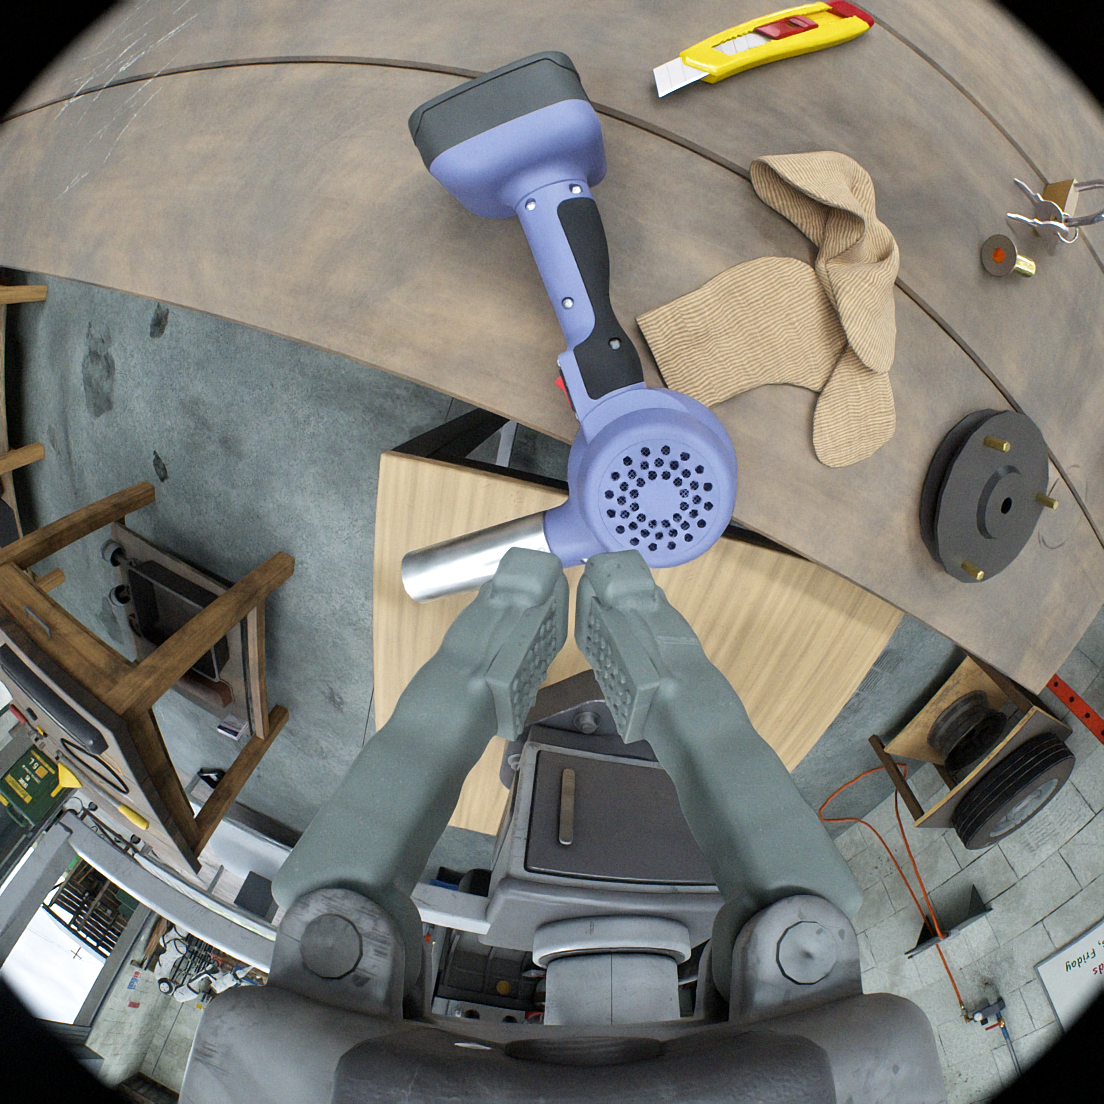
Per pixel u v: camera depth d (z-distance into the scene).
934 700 1.295
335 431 1.110
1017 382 0.200
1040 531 0.246
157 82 0.123
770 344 0.210
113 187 0.161
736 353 0.217
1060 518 0.239
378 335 0.228
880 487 0.248
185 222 0.187
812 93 0.143
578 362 0.173
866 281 0.174
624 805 0.304
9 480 1.014
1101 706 0.829
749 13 0.120
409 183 0.188
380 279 0.213
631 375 0.176
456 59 0.150
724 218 0.189
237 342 0.996
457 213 0.196
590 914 0.231
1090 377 0.181
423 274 0.212
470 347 0.230
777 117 0.155
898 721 1.501
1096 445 0.204
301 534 1.256
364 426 1.102
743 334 0.212
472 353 0.232
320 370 1.036
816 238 0.182
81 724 0.519
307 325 0.225
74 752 0.653
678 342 0.215
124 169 0.156
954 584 0.275
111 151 0.145
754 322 0.208
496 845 0.344
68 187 0.149
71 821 0.165
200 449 1.144
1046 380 0.193
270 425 1.106
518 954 0.826
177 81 0.128
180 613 1.170
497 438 1.102
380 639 0.406
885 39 0.107
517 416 0.246
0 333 0.721
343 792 0.059
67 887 3.491
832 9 0.100
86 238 0.177
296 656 1.487
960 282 0.180
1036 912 0.671
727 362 0.220
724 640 0.383
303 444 1.129
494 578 0.100
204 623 0.896
